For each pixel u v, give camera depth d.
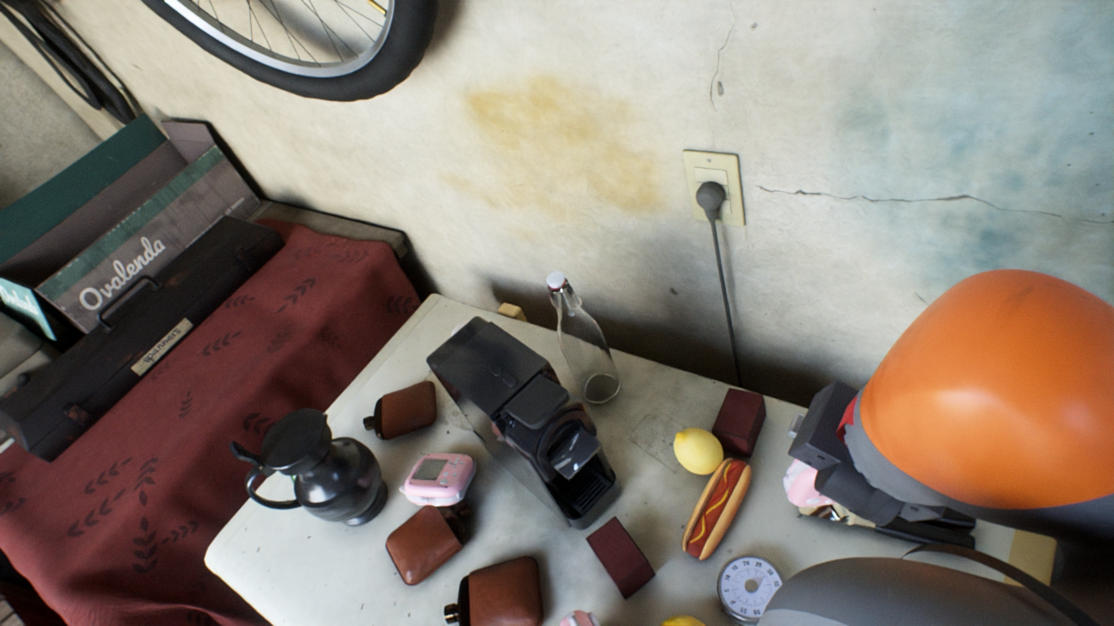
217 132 1.672
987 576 0.726
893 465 0.410
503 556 0.922
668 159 0.887
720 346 1.150
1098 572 0.337
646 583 0.835
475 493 1.005
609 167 0.963
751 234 0.906
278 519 1.093
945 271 0.776
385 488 1.054
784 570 0.795
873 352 0.948
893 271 0.819
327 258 1.504
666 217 0.975
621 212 1.024
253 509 1.123
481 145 1.096
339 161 1.422
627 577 0.800
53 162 2.116
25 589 1.510
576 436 0.806
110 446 1.289
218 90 1.488
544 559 0.900
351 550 1.007
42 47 1.692
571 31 0.817
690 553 0.822
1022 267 0.717
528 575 0.862
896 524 0.775
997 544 0.743
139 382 1.404
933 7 0.578
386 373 1.249
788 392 1.141
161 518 1.185
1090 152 0.600
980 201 0.687
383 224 1.538
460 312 1.303
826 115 0.712
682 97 0.799
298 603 0.975
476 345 0.850
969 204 0.696
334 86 1.001
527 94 0.944
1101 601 0.311
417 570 0.918
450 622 0.863
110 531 1.132
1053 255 0.688
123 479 1.212
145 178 1.748
